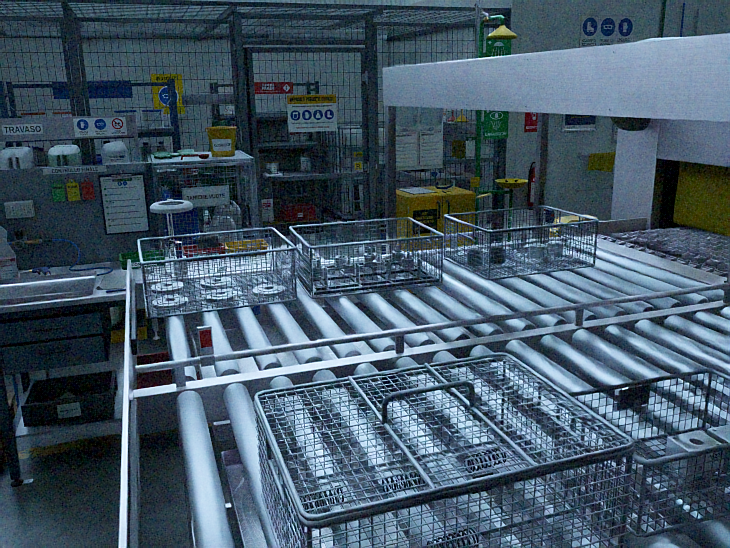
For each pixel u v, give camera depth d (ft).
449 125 23.518
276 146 25.985
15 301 9.370
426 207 17.730
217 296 5.809
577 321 5.206
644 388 3.384
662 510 2.855
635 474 2.686
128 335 4.565
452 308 5.709
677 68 3.296
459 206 18.052
